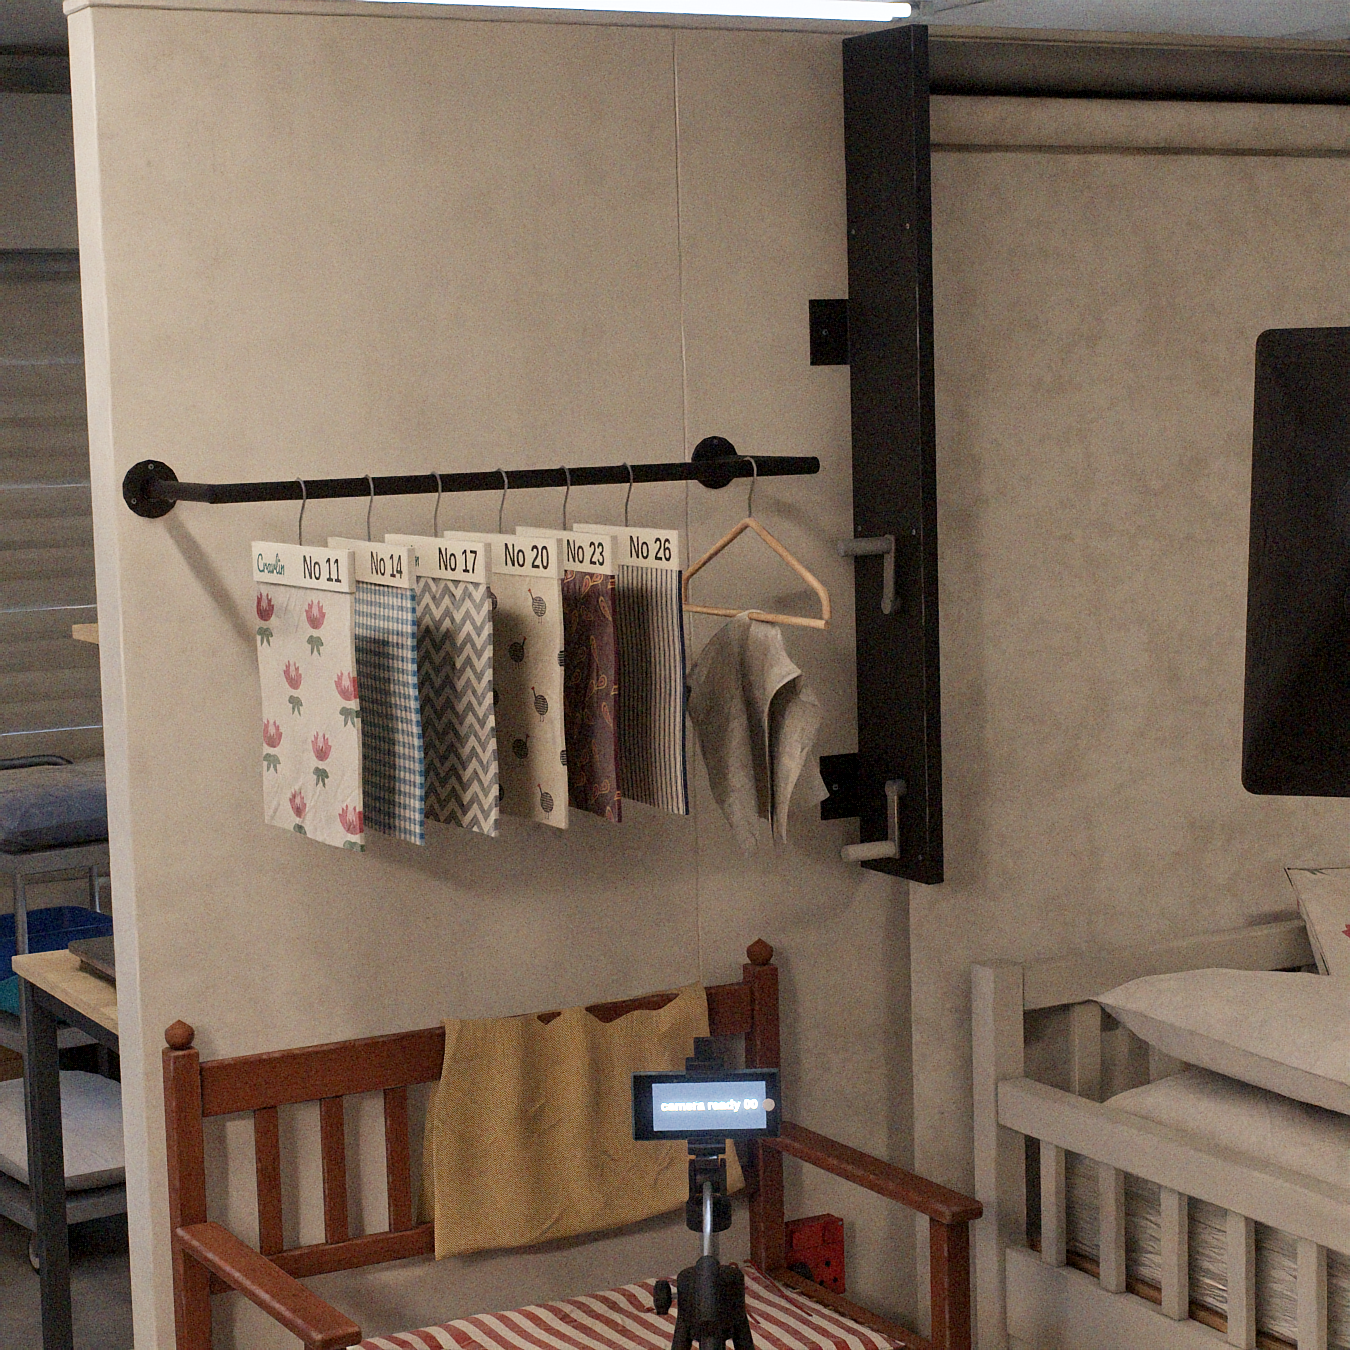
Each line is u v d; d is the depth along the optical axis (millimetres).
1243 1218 3979
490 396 4085
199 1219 3898
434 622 3785
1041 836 4564
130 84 3794
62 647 7240
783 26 4264
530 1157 4128
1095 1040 4574
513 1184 4112
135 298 3821
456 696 3741
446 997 4127
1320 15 7030
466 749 3736
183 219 3844
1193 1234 4162
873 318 4291
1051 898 4583
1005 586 4491
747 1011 4309
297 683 3715
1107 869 4633
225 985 3961
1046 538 4522
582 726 3847
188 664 3898
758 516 4315
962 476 4435
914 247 4180
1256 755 3653
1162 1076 4646
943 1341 3918
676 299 4218
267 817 3836
